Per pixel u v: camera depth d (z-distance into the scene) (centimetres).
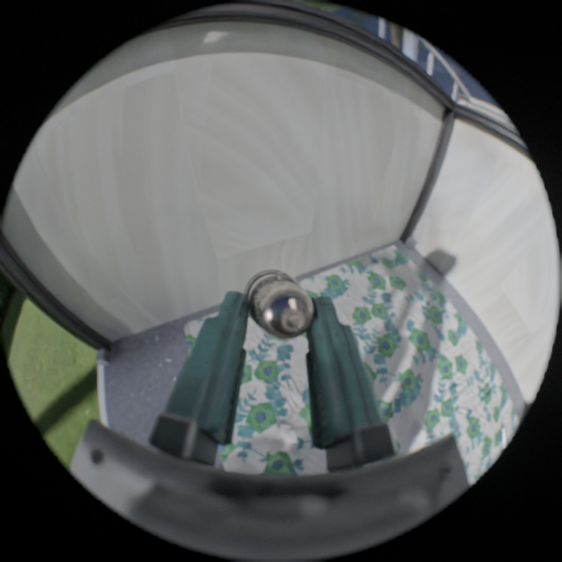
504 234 27.4
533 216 14.4
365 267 60.1
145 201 23.4
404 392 32.6
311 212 41.2
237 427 30.2
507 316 30.0
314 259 55.4
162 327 45.4
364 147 32.2
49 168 9.0
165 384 35.1
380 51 11.3
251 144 24.7
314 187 36.2
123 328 39.7
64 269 20.6
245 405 33.5
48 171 9.2
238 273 45.7
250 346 42.8
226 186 28.6
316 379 6.8
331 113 24.2
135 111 12.8
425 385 32.7
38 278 16.6
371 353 40.4
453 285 53.8
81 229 19.2
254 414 32.3
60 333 101.6
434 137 34.4
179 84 12.9
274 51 12.9
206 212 30.5
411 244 66.7
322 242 51.1
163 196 24.6
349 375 5.1
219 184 27.8
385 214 54.3
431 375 34.1
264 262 47.0
